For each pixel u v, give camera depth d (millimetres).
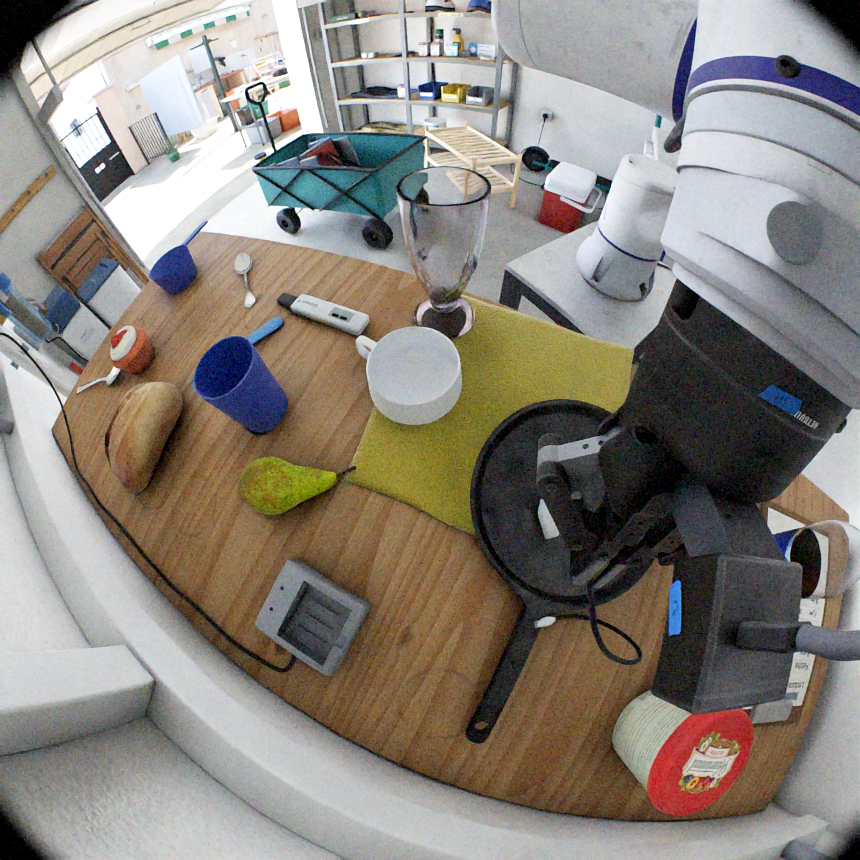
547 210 1688
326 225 1818
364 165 1628
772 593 57
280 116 2508
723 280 53
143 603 249
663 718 192
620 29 68
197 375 281
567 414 356
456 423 360
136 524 319
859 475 330
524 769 232
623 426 111
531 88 1594
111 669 112
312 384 382
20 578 116
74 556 165
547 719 253
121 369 369
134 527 318
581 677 267
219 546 315
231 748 126
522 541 311
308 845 100
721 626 56
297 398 376
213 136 3174
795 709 201
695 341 73
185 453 353
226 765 121
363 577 307
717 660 52
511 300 747
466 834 125
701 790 125
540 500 312
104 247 1123
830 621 243
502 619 292
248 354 318
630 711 238
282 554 314
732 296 53
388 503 333
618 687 260
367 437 355
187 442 358
